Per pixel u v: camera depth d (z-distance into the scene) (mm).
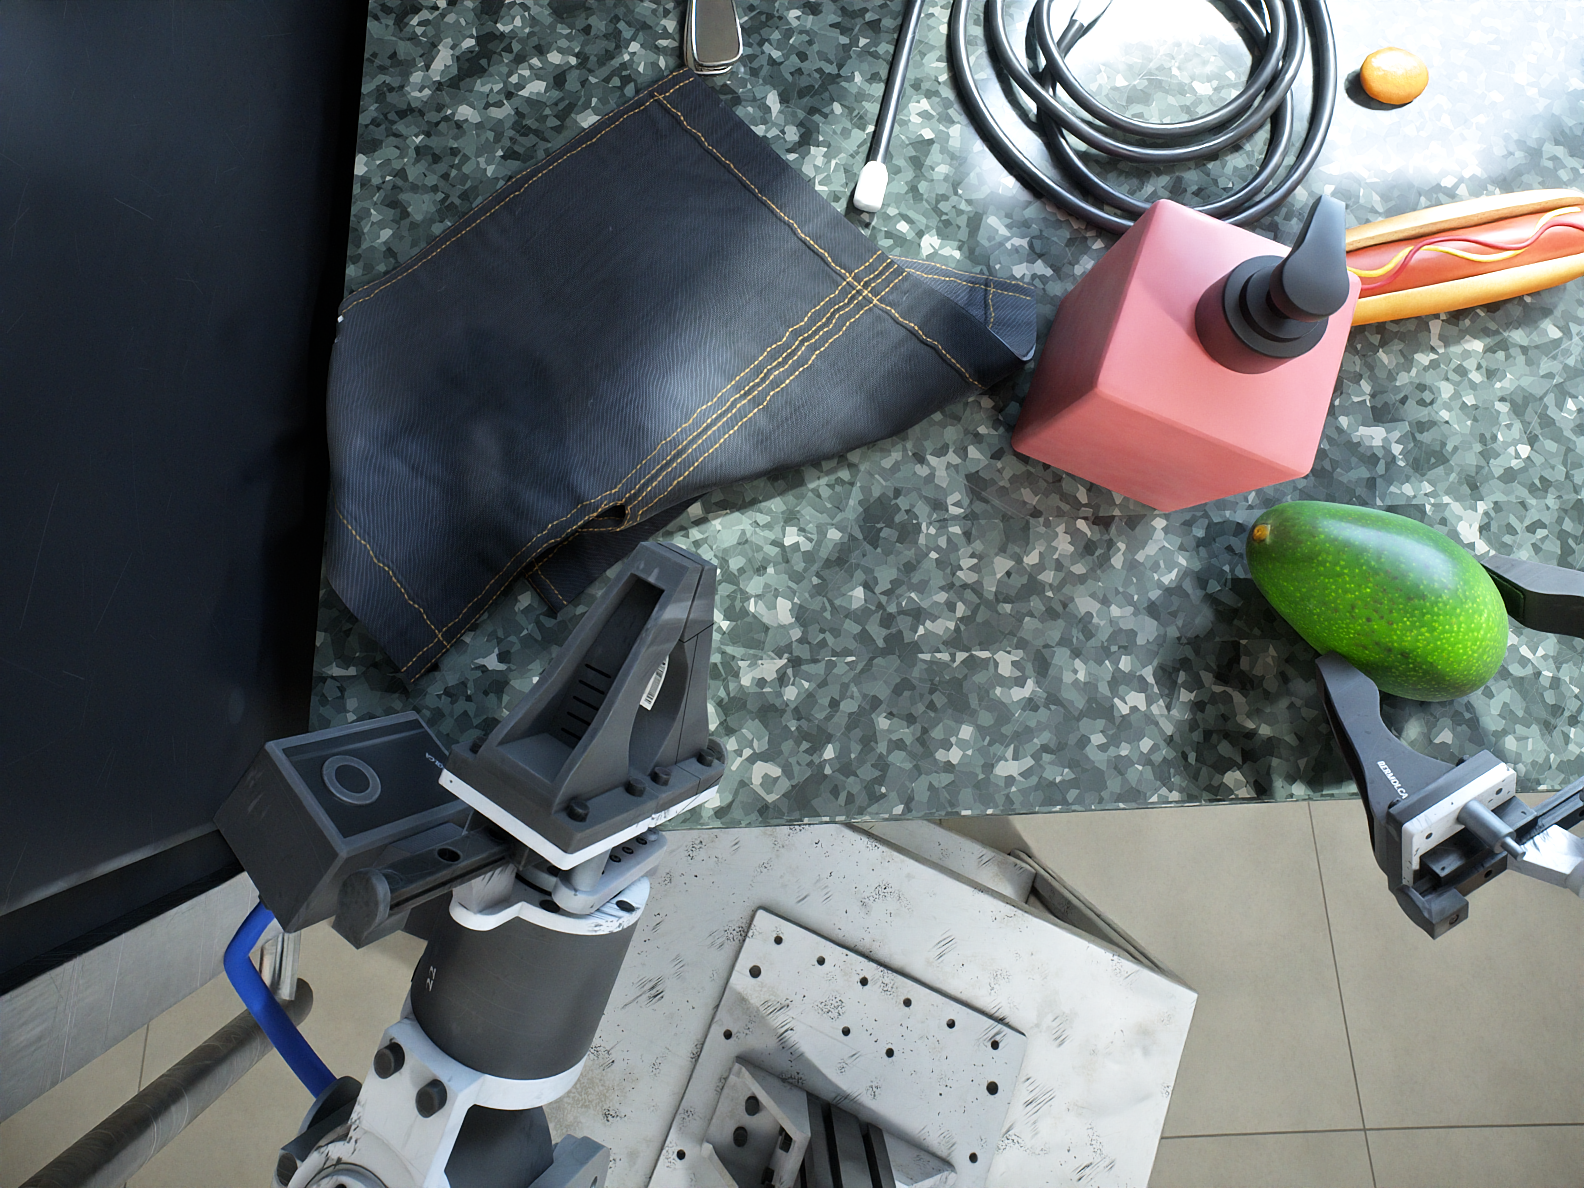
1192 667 452
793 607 454
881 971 794
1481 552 470
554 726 304
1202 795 438
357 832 316
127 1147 377
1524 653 458
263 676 450
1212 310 340
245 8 450
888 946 807
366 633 446
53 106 323
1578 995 1237
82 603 330
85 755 330
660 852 324
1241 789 439
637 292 478
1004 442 477
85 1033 329
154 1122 394
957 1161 761
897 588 458
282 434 475
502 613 450
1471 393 490
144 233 370
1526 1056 1217
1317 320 311
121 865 350
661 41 529
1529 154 526
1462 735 448
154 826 367
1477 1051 1217
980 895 819
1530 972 1241
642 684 299
